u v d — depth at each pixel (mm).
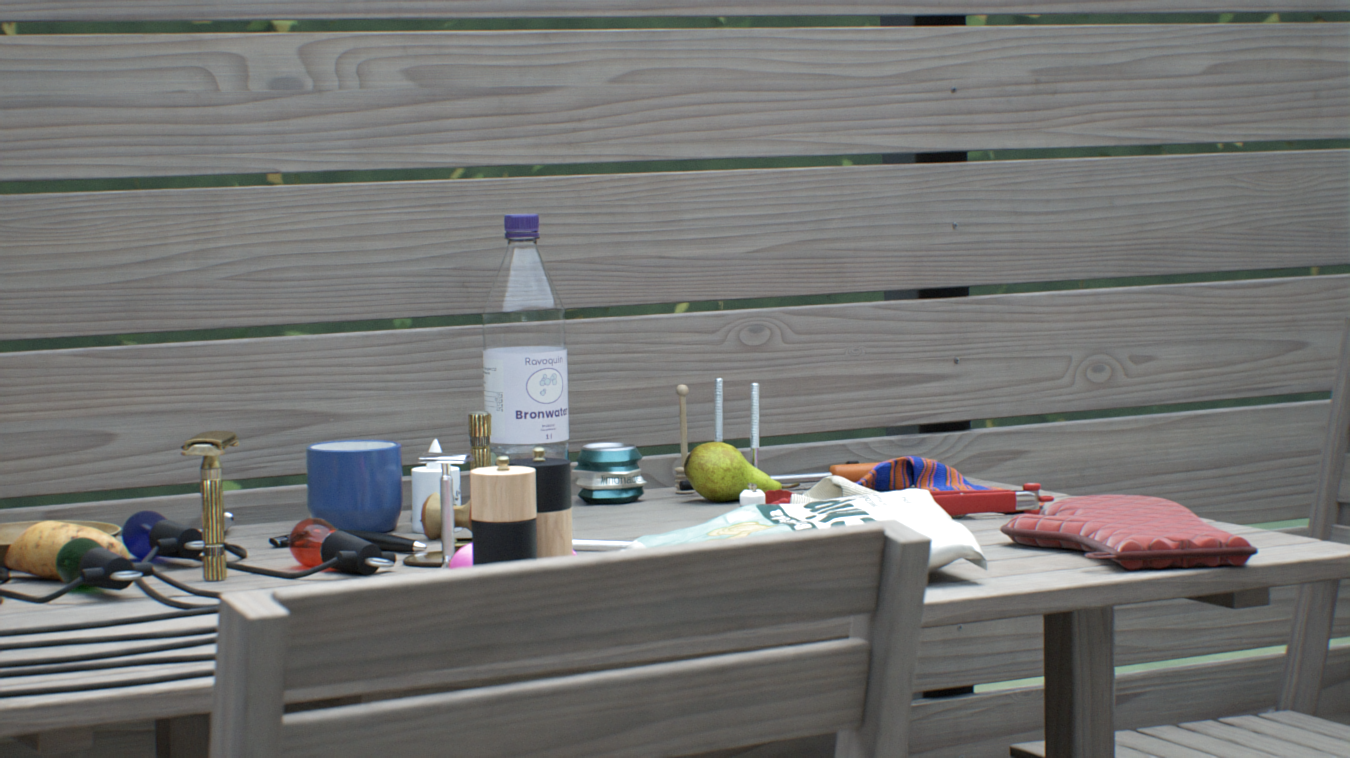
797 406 3381
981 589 2593
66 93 2967
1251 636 3705
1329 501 3509
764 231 3344
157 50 3007
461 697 1788
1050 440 3544
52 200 2969
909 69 3416
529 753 1820
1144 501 2895
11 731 2180
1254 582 2698
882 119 3404
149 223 3016
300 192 3088
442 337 3173
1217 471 3662
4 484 2968
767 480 3152
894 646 1929
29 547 2703
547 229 3221
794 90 3349
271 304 3083
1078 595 2610
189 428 3052
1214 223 3632
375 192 3126
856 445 3420
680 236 3296
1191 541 2674
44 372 2978
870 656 1943
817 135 3367
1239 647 3697
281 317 3089
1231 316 3654
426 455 2712
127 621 2488
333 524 2958
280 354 3091
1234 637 3693
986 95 3467
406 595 1743
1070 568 2697
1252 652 6459
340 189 3108
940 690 3525
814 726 1932
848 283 3400
